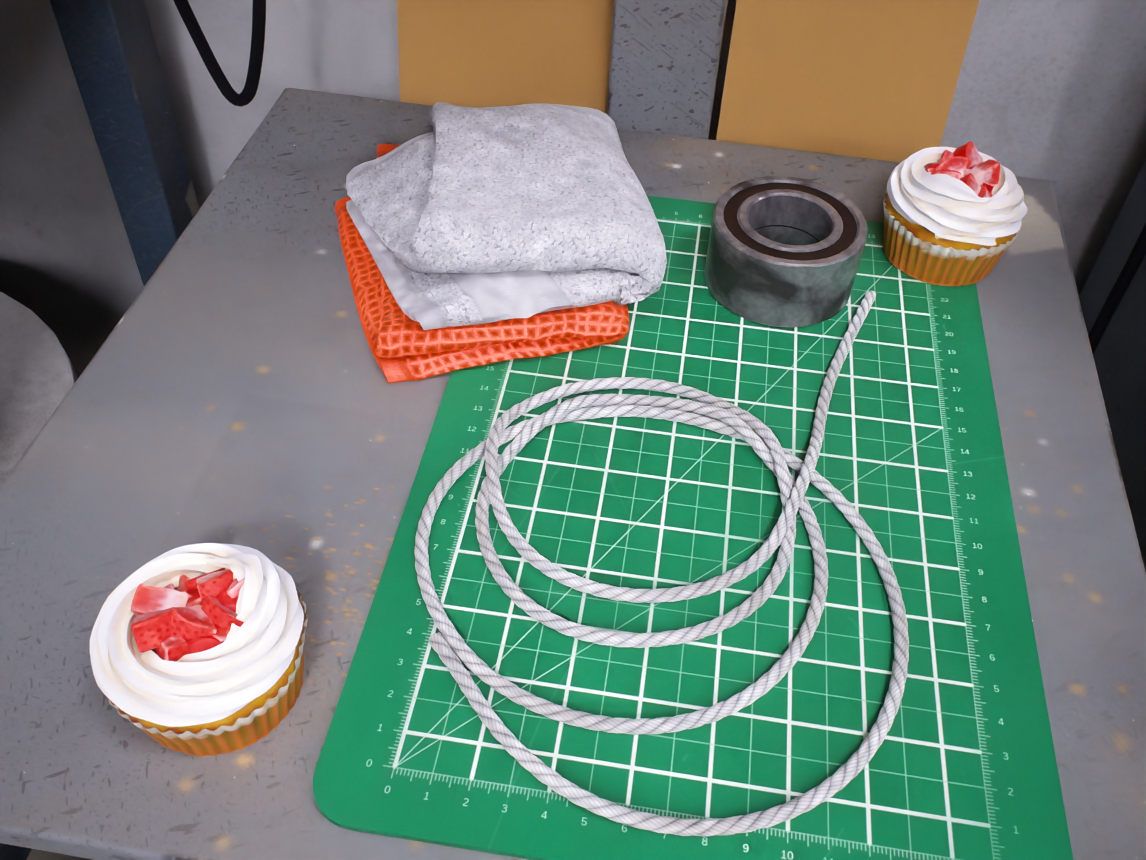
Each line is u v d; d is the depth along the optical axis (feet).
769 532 1.389
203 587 1.115
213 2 2.450
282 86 2.575
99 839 1.099
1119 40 2.179
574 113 1.935
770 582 1.313
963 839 1.120
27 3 2.533
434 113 1.782
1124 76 2.228
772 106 2.178
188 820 1.114
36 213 2.994
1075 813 1.155
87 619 1.275
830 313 1.672
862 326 1.677
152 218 2.546
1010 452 1.517
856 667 1.256
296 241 1.790
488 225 1.514
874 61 2.100
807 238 1.743
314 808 1.127
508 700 1.209
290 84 2.567
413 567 1.330
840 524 1.402
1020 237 1.872
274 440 1.482
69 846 1.106
